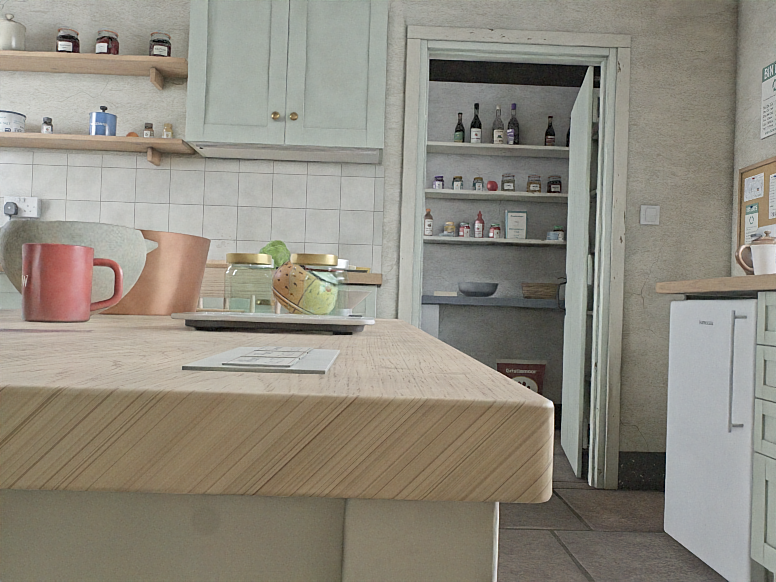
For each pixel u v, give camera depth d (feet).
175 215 10.249
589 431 10.778
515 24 10.426
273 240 10.278
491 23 10.427
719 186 10.468
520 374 14.836
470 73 15.602
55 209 10.210
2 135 9.548
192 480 0.875
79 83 10.268
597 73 15.667
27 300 2.711
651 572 7.104
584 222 10.874
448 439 0.883
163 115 10.302
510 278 15.393
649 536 8.247
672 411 7.881
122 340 1.799
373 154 9.525
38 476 0.870
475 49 10.412
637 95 10.457
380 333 2.746
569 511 9.168
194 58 9.282
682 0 10.476
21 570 0.998
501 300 13.722
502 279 15.386
